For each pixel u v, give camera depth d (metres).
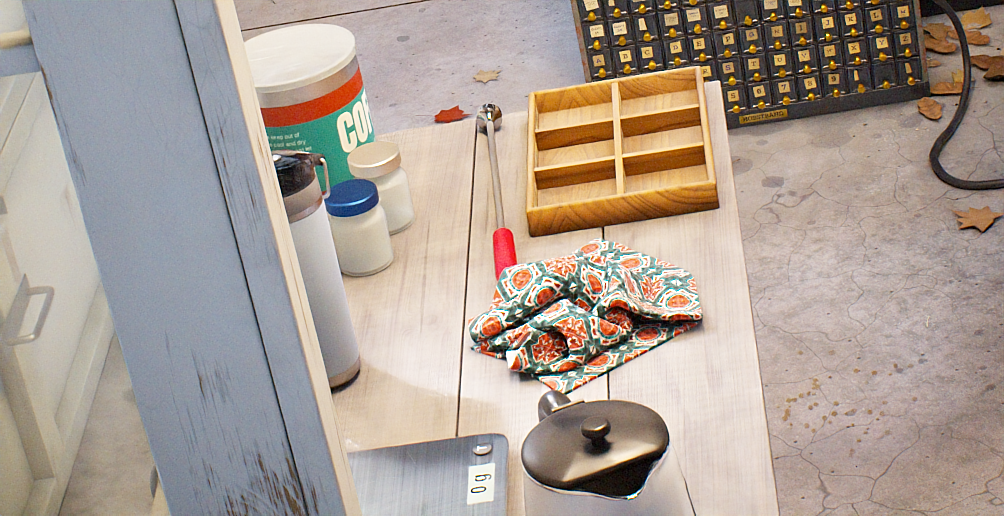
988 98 4.505
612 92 2.925
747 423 2.295
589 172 2.780
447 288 2.641
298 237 2.419
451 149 2.943
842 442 3.611
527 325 2.458
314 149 2.836
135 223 1.549
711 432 2.293
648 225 2.680
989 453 3.509
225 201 1.540
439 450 2.324
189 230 1.548
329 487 1.620
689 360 2.415
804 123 4.562
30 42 1.516
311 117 2.822
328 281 2.451
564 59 5.027
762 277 4.089
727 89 4.565
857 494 3.486
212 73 1.502
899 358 3.783
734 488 2.204
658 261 2.598
